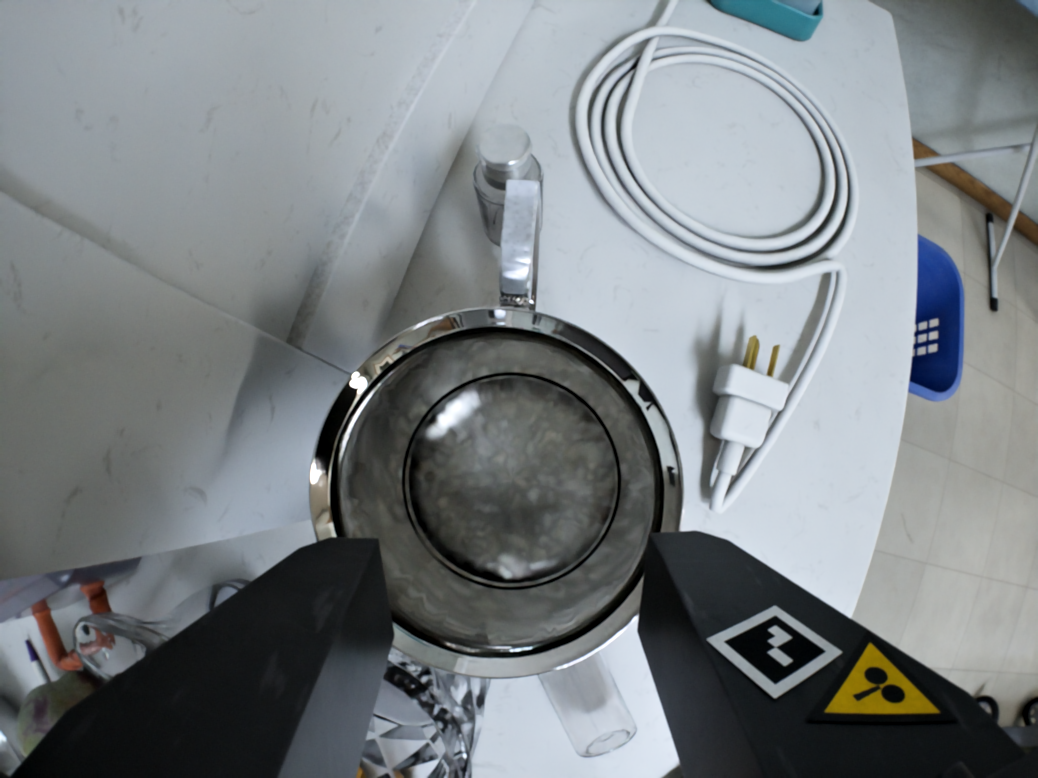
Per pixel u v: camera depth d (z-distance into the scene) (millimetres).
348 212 176
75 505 78
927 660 984
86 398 77
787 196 247
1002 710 912
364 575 82
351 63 141
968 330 1127
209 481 131
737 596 71
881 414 227
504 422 224
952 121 984
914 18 763
